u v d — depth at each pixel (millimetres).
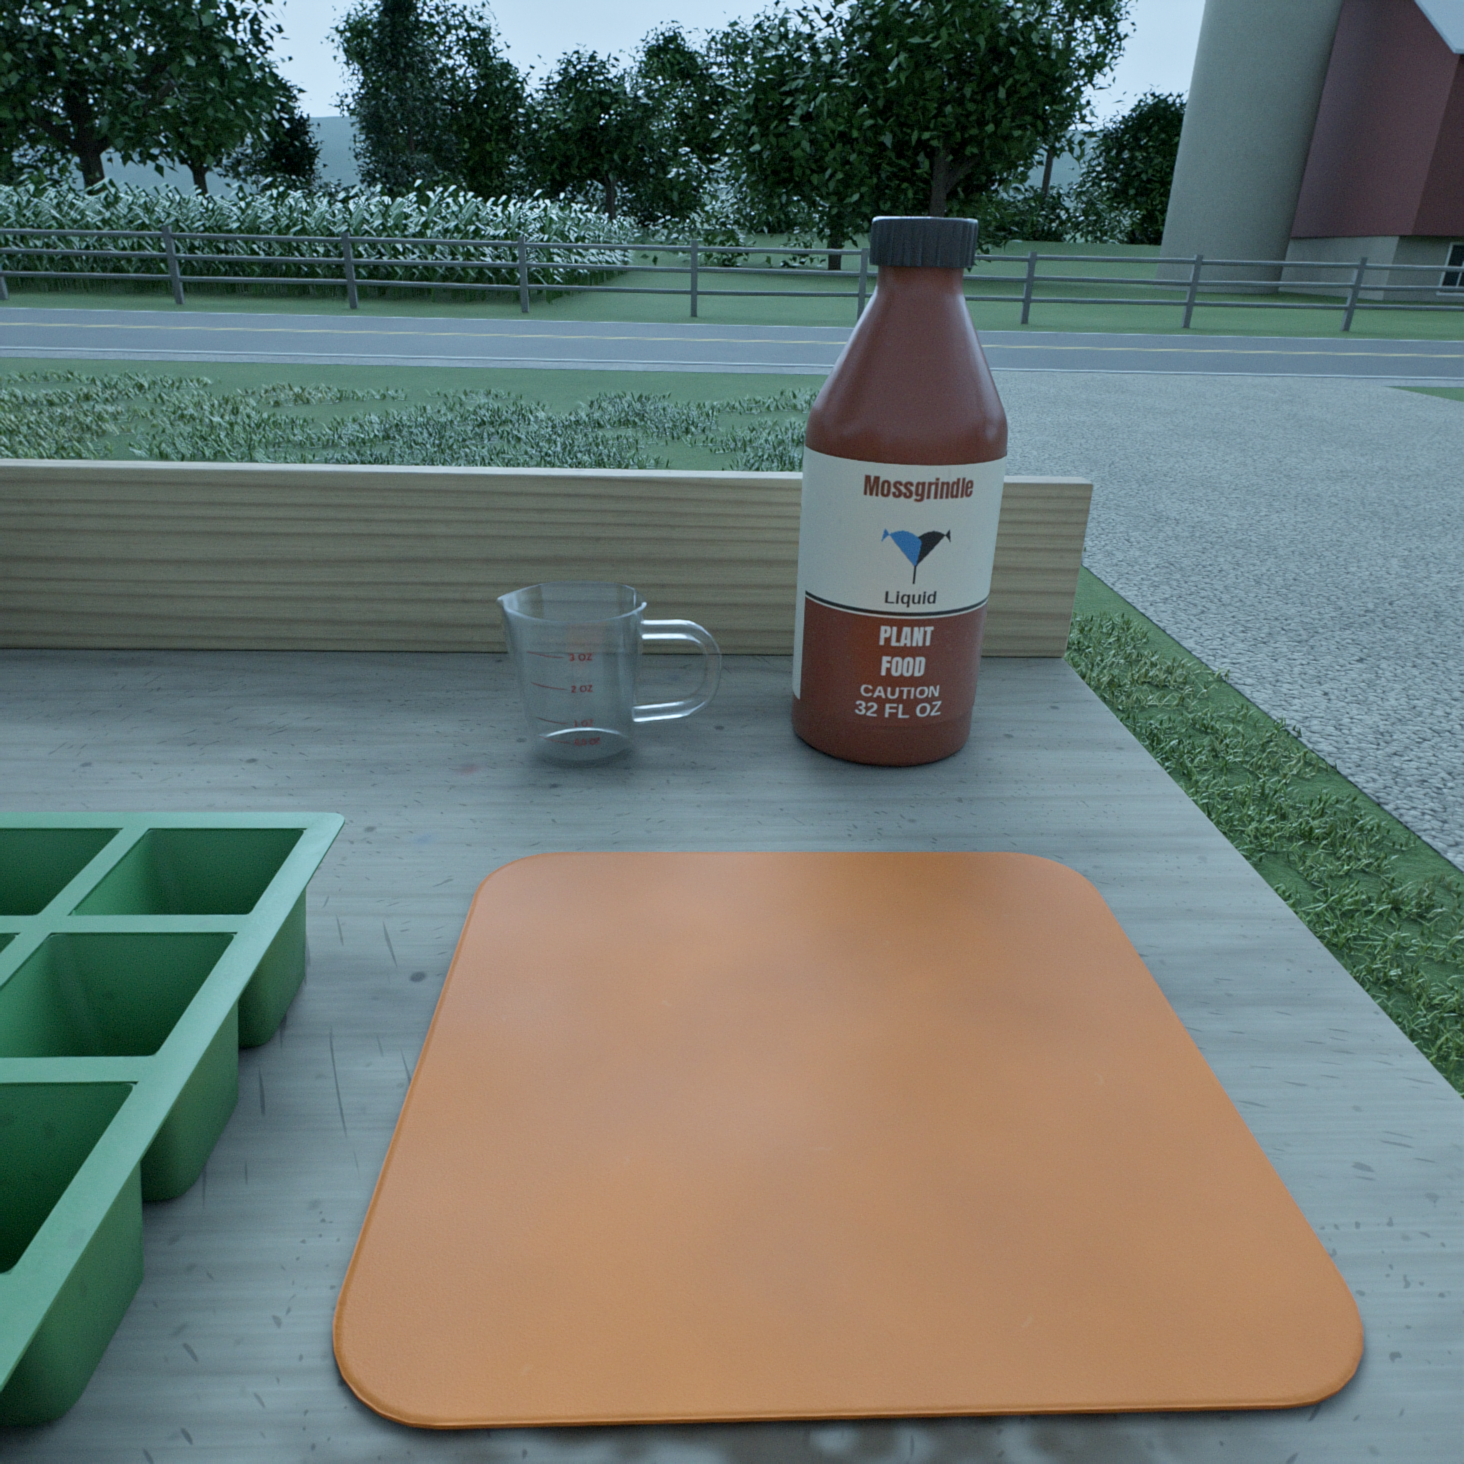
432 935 346
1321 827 2219
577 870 380
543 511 552
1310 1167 266
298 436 6311
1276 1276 235
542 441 6360
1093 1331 221
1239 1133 273
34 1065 219
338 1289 228
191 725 489
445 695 529
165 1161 239
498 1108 275
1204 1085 288
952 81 45928
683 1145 265
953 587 432
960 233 395
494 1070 287
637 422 6958
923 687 448
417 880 375
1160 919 364
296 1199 249
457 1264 232
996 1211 249
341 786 438
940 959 337
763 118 47897
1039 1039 304
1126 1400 208
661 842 403
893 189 45569
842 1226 244
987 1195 253
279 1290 228
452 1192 250
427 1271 231
